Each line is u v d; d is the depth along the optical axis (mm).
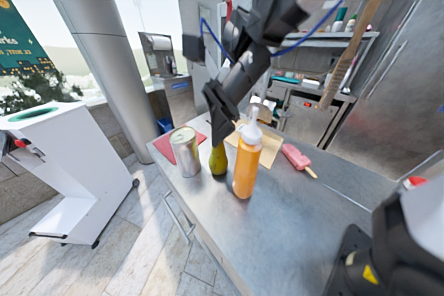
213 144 263
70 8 662
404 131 792
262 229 224
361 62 979
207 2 1650
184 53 155
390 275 110
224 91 212
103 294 650
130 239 864
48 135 579
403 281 100
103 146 873
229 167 345
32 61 835
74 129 690
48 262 731
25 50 798
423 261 90
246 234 217
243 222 233
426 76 653
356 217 242
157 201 1105
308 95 1271
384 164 931
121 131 1404
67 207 774
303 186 301
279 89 1291
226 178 314
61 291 644
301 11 146
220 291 691
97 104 1131
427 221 87
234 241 208
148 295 662
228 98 206
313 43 1186
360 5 1013
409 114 749
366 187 302
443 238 79
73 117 684
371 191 292
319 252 197
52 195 1067
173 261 786
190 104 1663
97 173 831
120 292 662
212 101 201
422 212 93
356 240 202
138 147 1299
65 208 768
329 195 282
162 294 669
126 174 1096
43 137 561
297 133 1359
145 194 1152
